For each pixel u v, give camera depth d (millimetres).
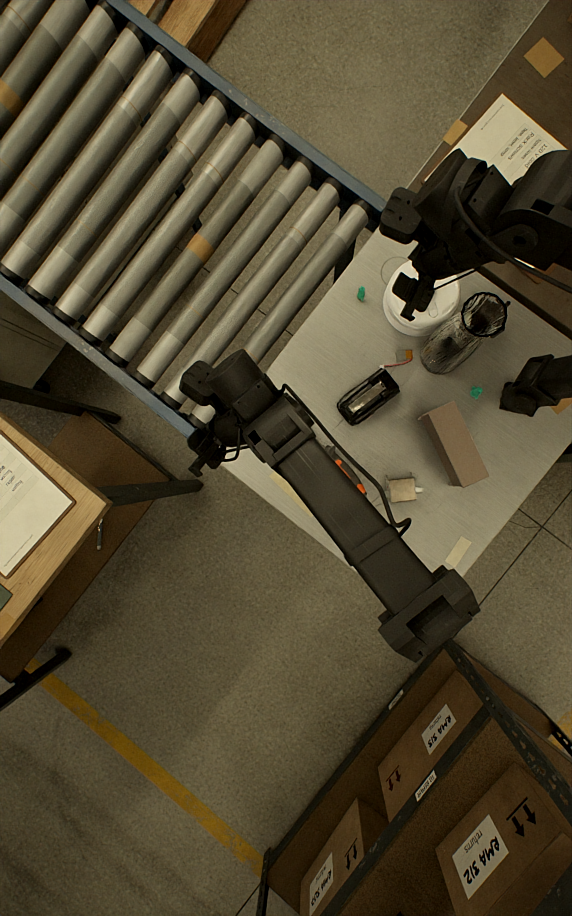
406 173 1653
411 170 1652
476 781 1097
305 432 400
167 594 1680
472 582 1612
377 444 771
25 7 831
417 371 769
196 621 1671
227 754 1655
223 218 798
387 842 1127
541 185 345
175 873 1659
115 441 1437
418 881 1102
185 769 1664
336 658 1637
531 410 668
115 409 1705
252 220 795
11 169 840
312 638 1644
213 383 450
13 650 1446
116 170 809
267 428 414
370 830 1414
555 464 1601
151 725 1675
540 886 894
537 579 1598
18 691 1409
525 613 1599
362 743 1555
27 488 823
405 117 1657
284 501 779
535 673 1593
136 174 822
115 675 1687
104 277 827
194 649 1670
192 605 1673
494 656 1602
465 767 1099
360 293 756
